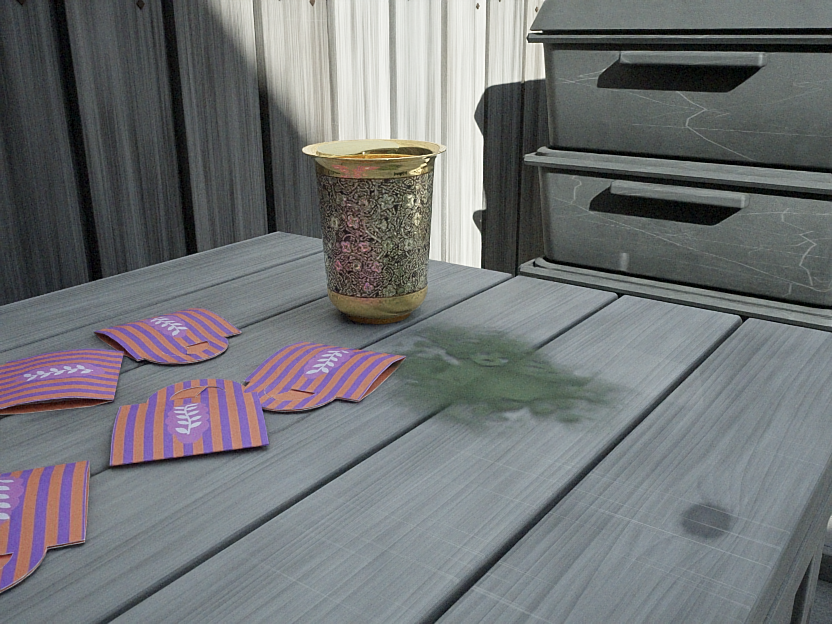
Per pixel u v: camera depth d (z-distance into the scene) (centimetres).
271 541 31.1
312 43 91.7
